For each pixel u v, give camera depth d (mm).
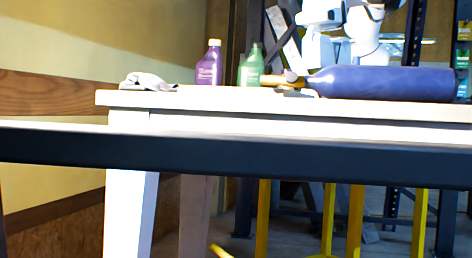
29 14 1419
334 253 2468
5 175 1368
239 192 2690
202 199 1433
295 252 2456
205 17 3101
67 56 1628
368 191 4538
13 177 1402
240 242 2595
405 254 2502
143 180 970
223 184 3258
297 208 3586
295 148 457
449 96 865
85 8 1715
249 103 900
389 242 2729
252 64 1410
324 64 977
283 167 459
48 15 1509
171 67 2580
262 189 1781
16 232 1424
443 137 856
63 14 1587
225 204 3307
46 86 1520
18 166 1421
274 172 460
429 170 444
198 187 1432
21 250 1456
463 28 2399
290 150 457
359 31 1586
